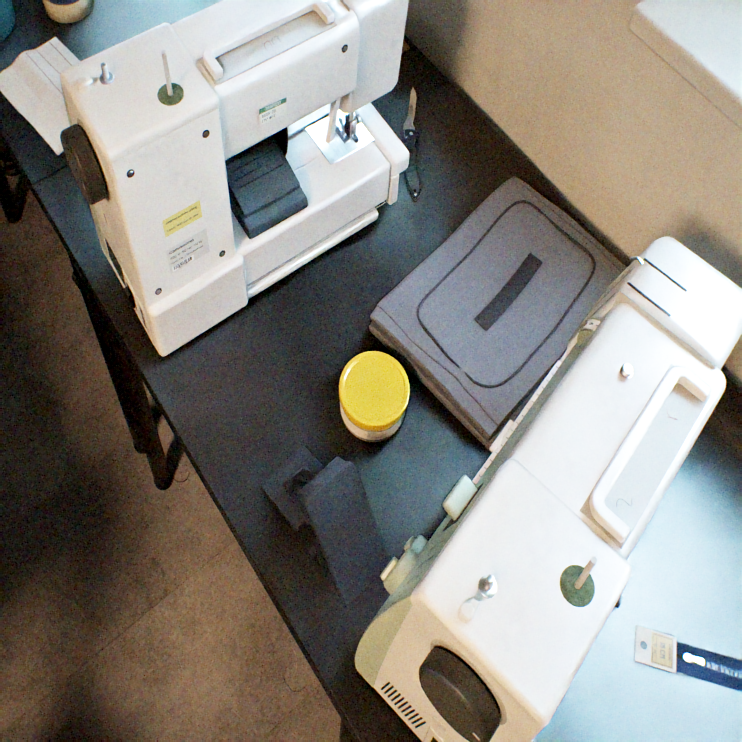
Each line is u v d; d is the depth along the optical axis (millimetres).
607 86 1019
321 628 828
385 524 885
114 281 1014
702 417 641
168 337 934
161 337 926
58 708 1477
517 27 1108
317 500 781
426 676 573
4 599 1563
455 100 1201
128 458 1715
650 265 702
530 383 942
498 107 1215
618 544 582
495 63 1178
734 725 807
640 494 602
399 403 913
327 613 836
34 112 1139
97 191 778
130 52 790
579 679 819
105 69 760
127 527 1644
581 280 1016
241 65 792
